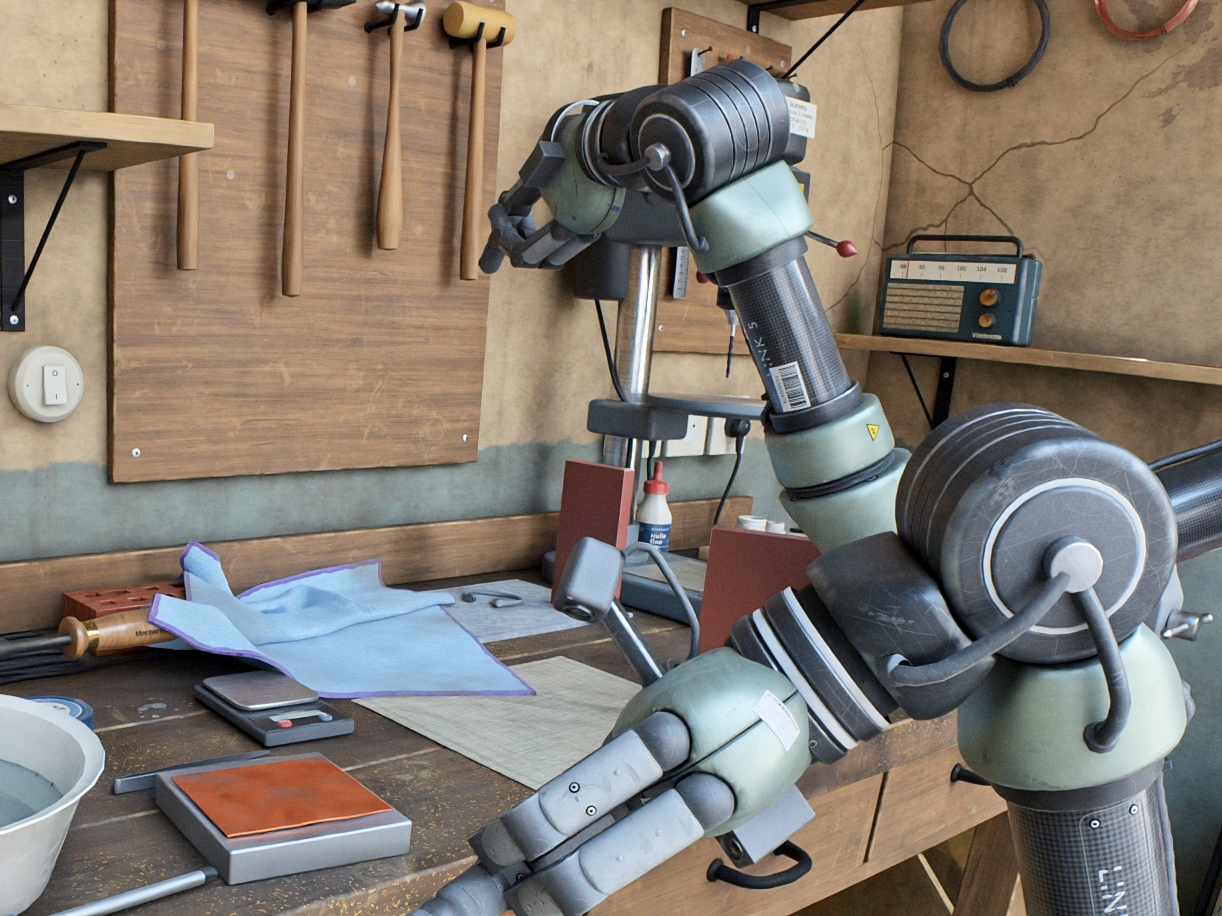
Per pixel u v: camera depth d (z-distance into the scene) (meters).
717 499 1.604
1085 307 1.432
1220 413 1.294
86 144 0.868
